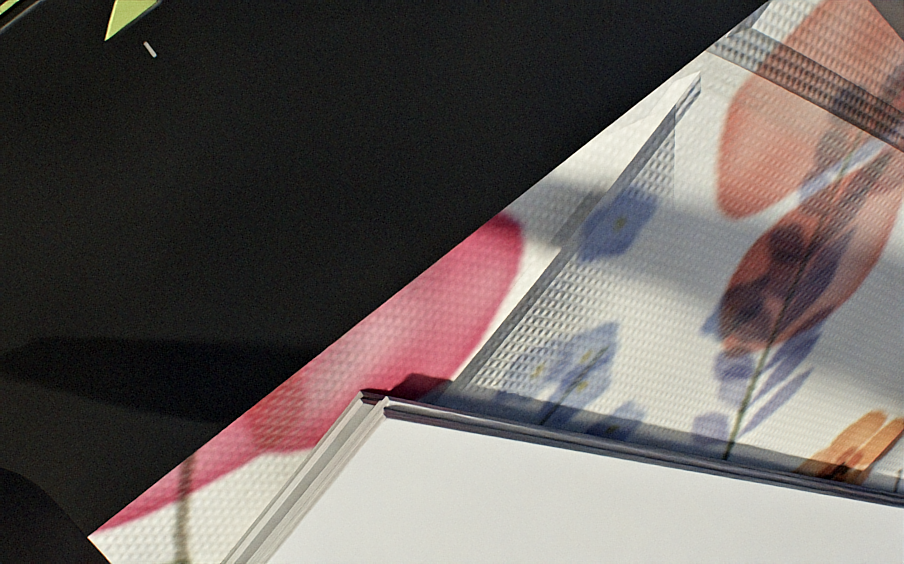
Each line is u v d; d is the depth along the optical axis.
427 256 0.125
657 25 0.122
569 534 0.221
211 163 0.105
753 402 0.243
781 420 0.253
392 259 0.123
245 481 0.181
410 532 0.196
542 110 0.121
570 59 0.119
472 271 0.179
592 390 0.213
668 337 0.215
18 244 0.100
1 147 0.095
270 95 0.104
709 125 0.187
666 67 0.126
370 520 0.189
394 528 0.193
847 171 0.212
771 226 0.211
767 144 0.197
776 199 0.207
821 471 0.276
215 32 0.098
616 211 0.188
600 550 0.230
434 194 0.120
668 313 0.210
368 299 0.124
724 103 0.186
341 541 0.188
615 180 0.184
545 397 0.207
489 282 0.182
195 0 0.095
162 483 0.172
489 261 0.180
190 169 0.104
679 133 0.185
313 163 0.111
